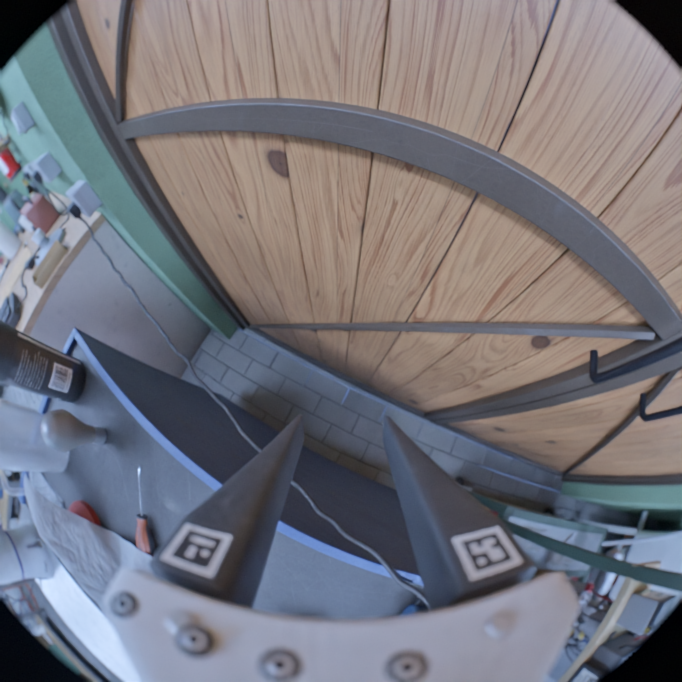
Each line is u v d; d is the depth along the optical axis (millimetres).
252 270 633
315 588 197
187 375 1183
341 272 449
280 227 409
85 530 153
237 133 248
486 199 198
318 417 1138
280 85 170
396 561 224
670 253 87
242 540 54
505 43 65
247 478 87
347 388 1187
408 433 1109
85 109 178
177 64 146
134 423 263
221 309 1085
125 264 622
